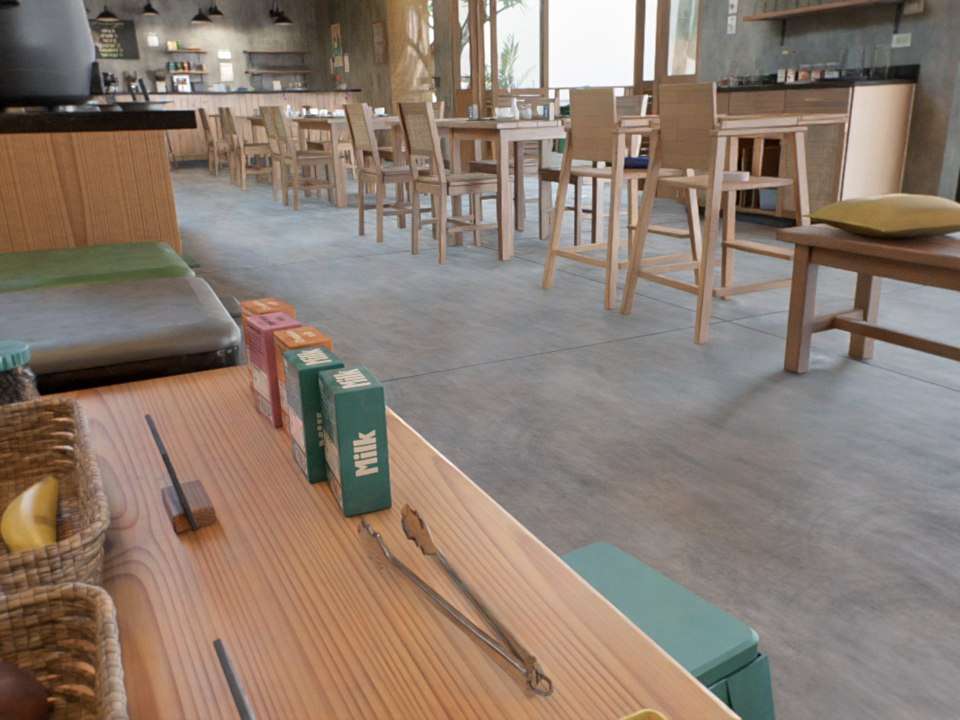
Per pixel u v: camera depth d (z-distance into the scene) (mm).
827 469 1987
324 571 584
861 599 1481
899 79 4942
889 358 2791
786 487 1902
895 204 2344
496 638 506
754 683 941
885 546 1649
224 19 14808
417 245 4964
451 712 447
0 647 442
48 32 1731
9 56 1699
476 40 10140
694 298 3693
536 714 444
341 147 9459
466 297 3843
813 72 5493
